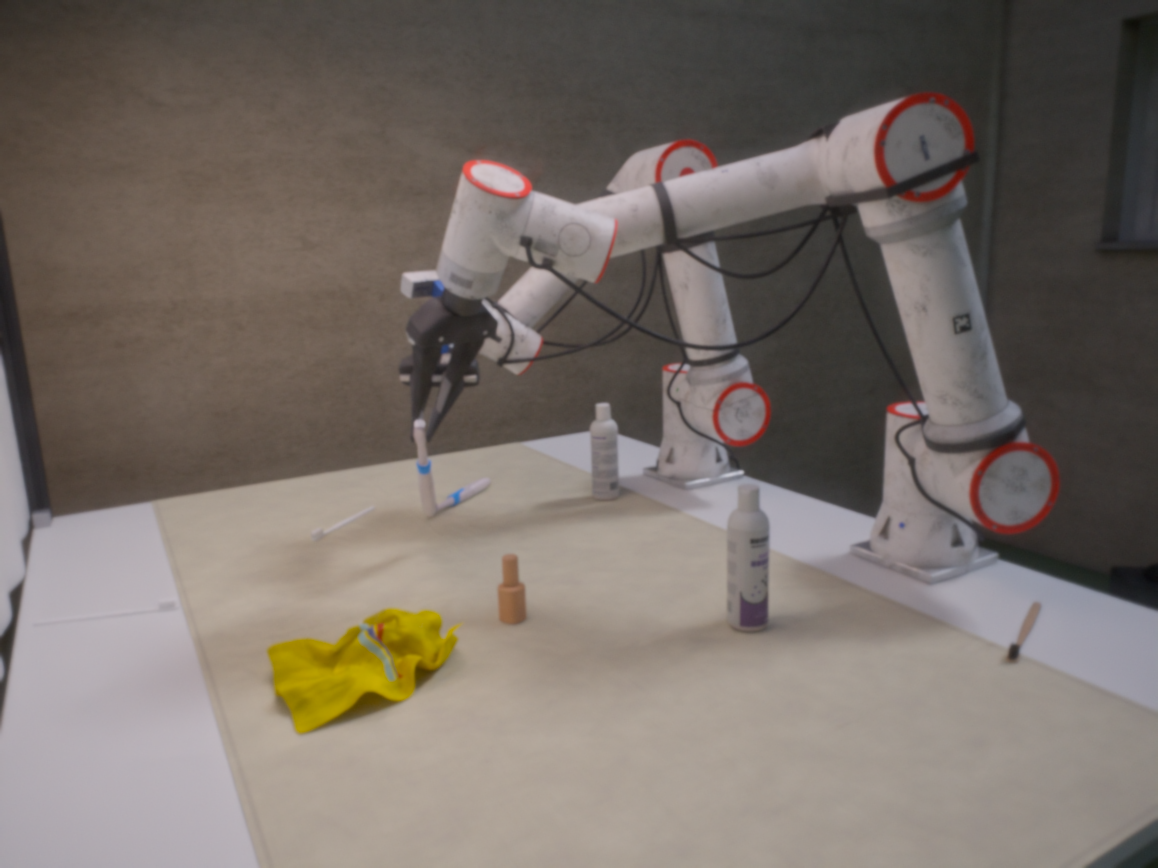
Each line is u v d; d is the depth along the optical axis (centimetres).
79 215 192.4
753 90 281.1
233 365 214.1
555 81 245.2
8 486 129.2
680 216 108.2
